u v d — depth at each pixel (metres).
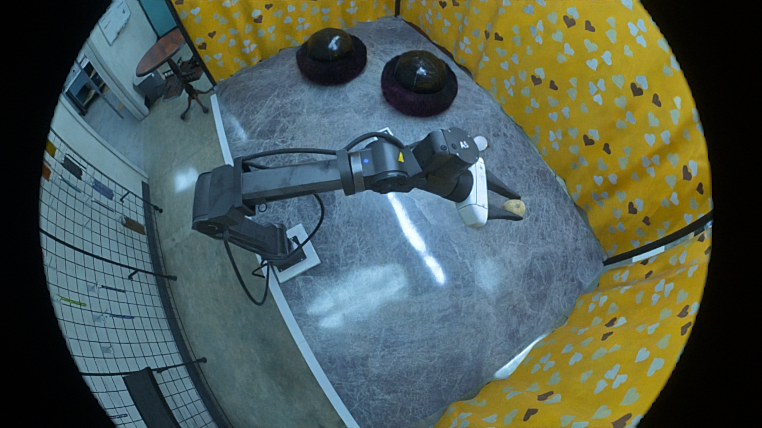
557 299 0.699
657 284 0.356
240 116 0.939
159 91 1.613
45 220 0.434
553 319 0.677
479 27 0.811
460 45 0.954
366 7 1.070
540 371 0.521
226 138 0.904
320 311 0.702
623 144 0.521
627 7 0.248
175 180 1.746
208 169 1.771
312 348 0.665
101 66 1.116
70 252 0.626
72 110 0.718
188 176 1.755
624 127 0.494
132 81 1.736
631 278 0.536
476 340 0.669
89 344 0.470
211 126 1.916
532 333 0.667
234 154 0.877
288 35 1.019
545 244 0.762
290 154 0.872
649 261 0.479
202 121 1.942
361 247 0.764
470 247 0.763
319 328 0.685
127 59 1.609
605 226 0.700
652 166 0.445
